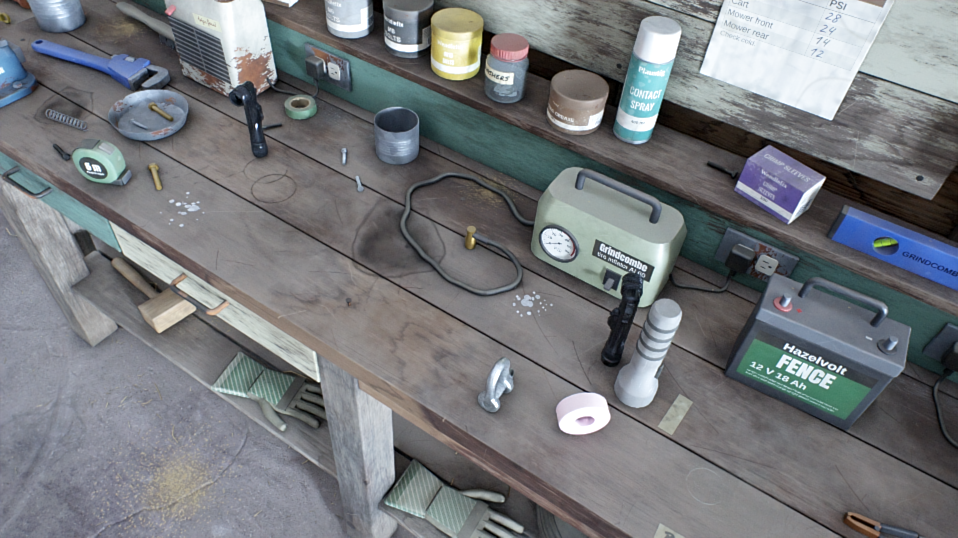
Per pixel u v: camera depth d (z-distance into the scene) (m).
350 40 1.369
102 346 2.094
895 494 0.931
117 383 2.010
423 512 1.522
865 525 0.886
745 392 1.029
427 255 1.172
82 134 1.352
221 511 1.773
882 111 1.003
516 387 1.012
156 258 1.319
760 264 1.121
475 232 1.177
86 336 2.052
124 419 1.933
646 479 0.925
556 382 1.022
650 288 1.091
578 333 1.087
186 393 2.000
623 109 1.160
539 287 1.148
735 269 1.125
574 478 0.920
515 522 1.516
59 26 1.586
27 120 1.372
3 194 1.655
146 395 1.989
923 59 0.935
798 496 0.921
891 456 0.971
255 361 1.768
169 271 1.321
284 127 1.404
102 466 1.837
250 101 1.245
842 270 1.055
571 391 1.013
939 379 1.045
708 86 1.128
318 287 1.121
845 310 0.936
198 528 1.741
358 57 1.359
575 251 1.116
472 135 1.327
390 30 1.307
